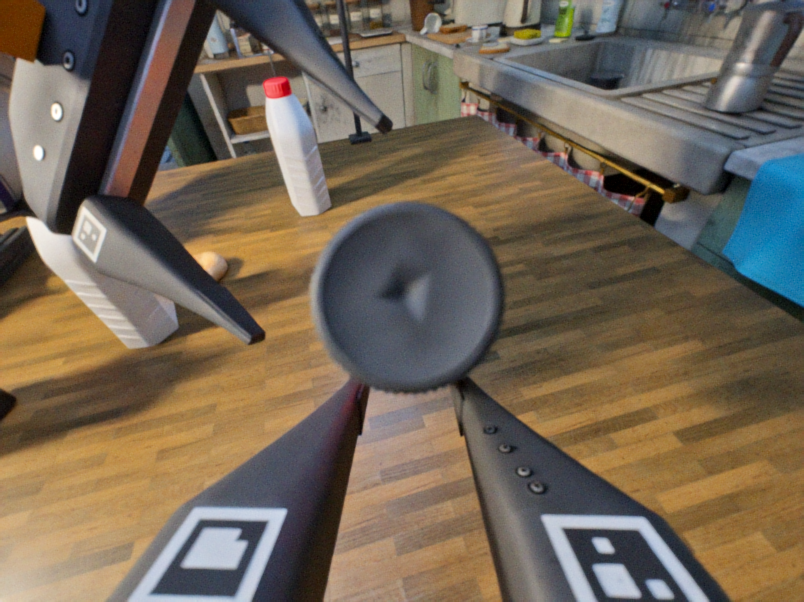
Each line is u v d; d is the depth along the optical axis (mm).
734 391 361
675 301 457
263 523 63
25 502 348
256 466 80
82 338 515
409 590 270
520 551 60
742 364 382
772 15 583
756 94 652
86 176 158
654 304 457
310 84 2008
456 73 1435
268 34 115
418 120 2185
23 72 148
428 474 330
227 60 1845
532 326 449
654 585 52
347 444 97
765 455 315
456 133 986
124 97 149
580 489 70
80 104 140
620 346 414
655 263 514
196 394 423
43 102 146
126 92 148
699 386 368
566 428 350
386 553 289
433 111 1892
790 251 478
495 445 87
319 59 112
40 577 300
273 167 932
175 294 150
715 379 372
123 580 56
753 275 510
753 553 266
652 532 60
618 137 749
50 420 416
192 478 349
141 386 439
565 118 890
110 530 322
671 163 650
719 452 320
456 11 1768
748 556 265
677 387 370
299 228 686
